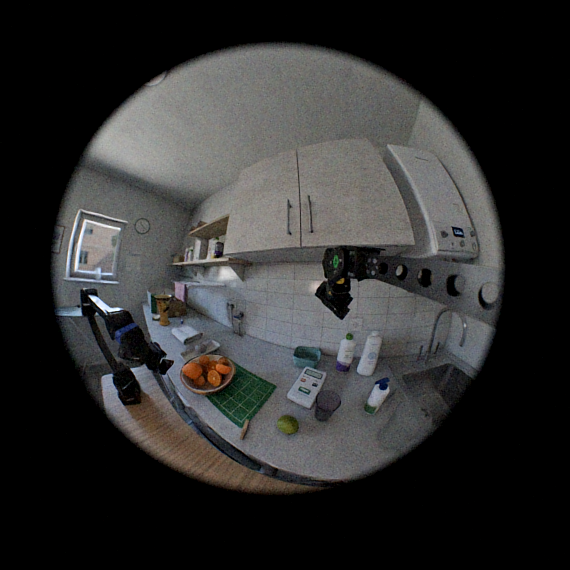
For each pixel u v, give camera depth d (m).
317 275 0.651
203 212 1.390
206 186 1.171
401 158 0.230
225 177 1.075
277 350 0.638
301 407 0.235
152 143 0.322
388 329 0.430
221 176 1.048
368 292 0.515
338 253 0.178
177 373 0.284
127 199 0.626
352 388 0.278
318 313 0.623
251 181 0.551
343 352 0.411
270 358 0.551
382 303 0.471
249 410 0.214
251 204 0.520
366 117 0.267
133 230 0.820
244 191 0.562
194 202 1.467
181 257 1.197
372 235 0.290
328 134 0.530
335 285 0.232
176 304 0.895
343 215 0.335
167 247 1.359
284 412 0.216
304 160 0.419
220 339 0.690
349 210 0.326
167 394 0.449
